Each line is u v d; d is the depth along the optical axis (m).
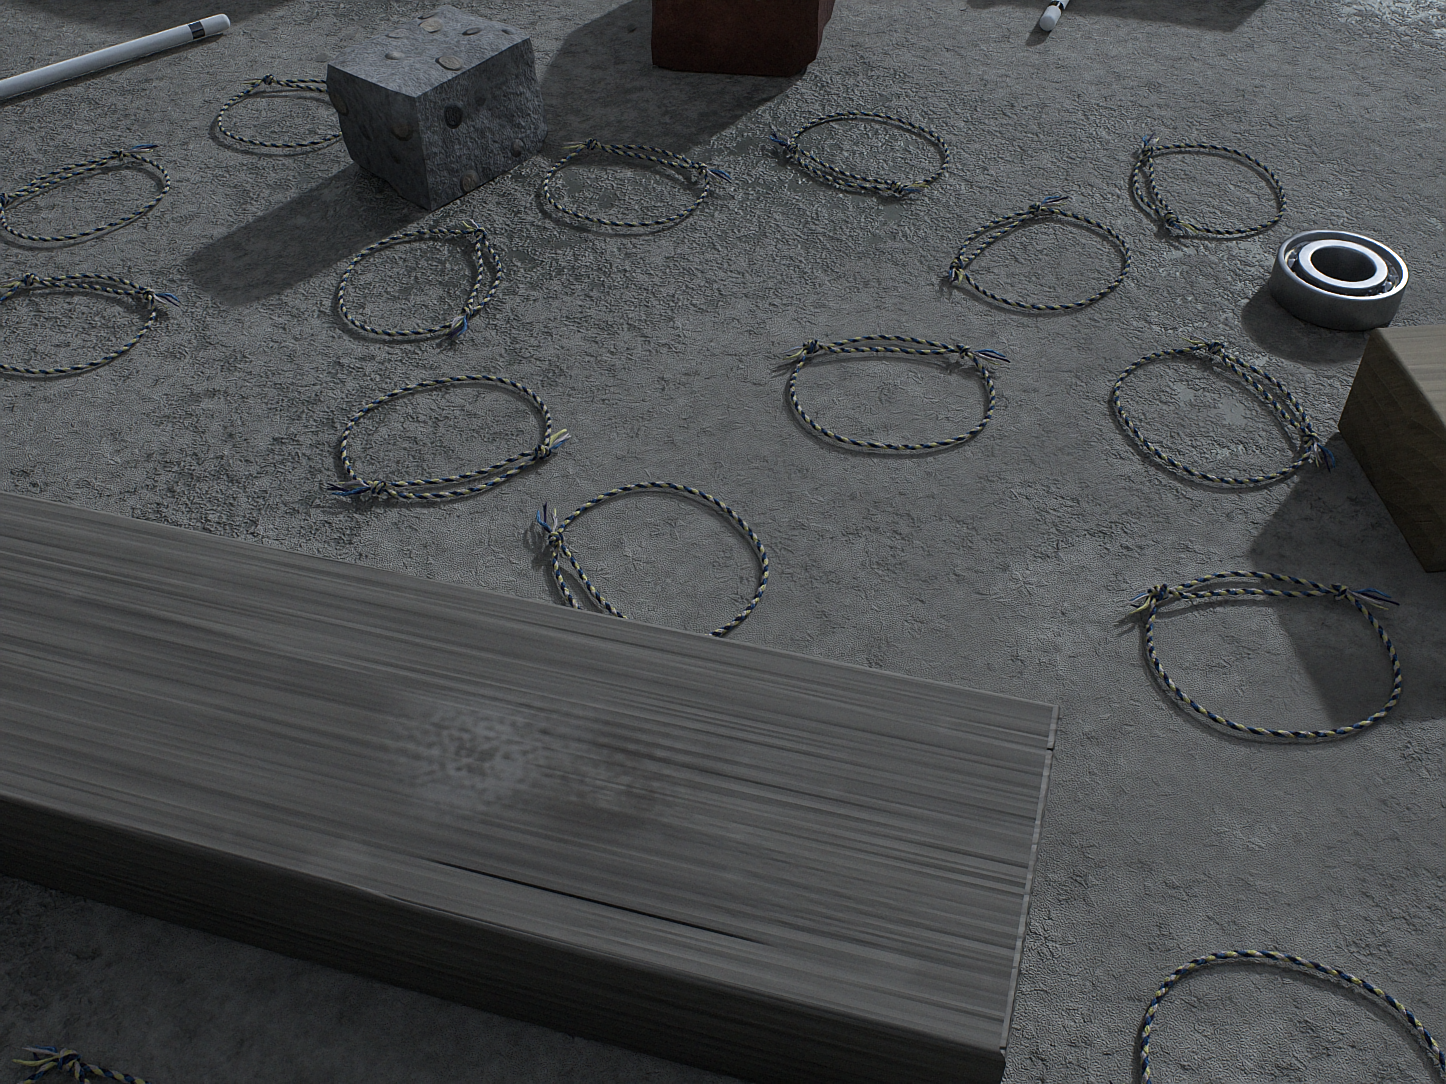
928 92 0.699
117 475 0.502
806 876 0.325
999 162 0.648
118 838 0.341
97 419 0.526
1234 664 0.429
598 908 0.320
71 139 0.685
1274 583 0.453
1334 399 0.520
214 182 0.650
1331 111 0.680
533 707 0.363
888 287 0.577
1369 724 0.408
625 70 0.722
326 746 0.355
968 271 0.584
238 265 0.599
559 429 0.516
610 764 0.349
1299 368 0.534
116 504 0.491
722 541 0.472
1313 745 0.405
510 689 0.367
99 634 0.384
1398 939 0.361
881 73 0.715
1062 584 0.455
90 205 0.639
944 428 0.512
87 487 0.498
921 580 0.457
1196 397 0.522
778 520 0.479
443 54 0.616
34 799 0.344
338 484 0.496
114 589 0.396
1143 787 0.397
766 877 0.325
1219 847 0.382
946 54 0.729
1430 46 0.731
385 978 0.354
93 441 0.516
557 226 0.615
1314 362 0.536
